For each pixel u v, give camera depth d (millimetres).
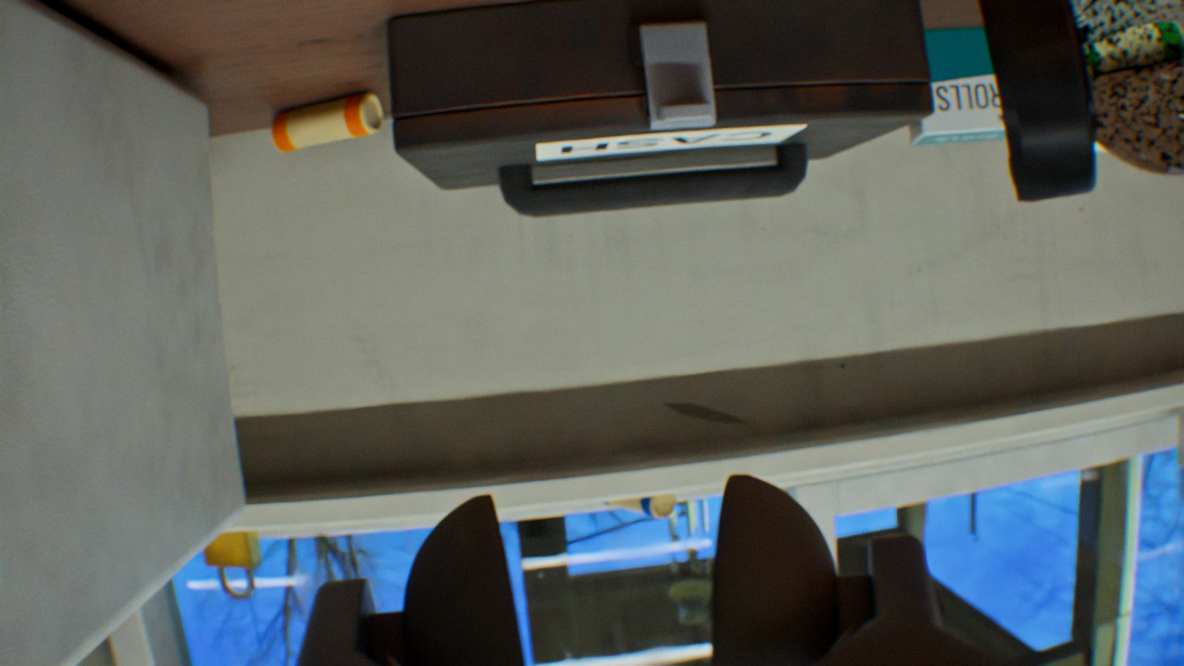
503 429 613
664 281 616
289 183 593
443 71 374
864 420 633
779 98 381
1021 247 637
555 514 717
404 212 601
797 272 623
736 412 625
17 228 234
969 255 634
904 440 600
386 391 606
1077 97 282
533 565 2474
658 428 621
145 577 303
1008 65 290
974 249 634
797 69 380
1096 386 649
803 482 731
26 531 221
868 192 625
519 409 613
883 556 93
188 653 782
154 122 355
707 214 616
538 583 2478
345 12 357
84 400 273
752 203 619
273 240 594
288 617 17825
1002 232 635
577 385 615
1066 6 279
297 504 570
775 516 96
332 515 572
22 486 223
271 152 591
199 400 392
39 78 248
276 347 598
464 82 375
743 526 93
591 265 612
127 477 301
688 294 618
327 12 353
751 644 86
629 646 3995
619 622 4277
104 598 265
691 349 620
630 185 461
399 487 578
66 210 269
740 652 85
